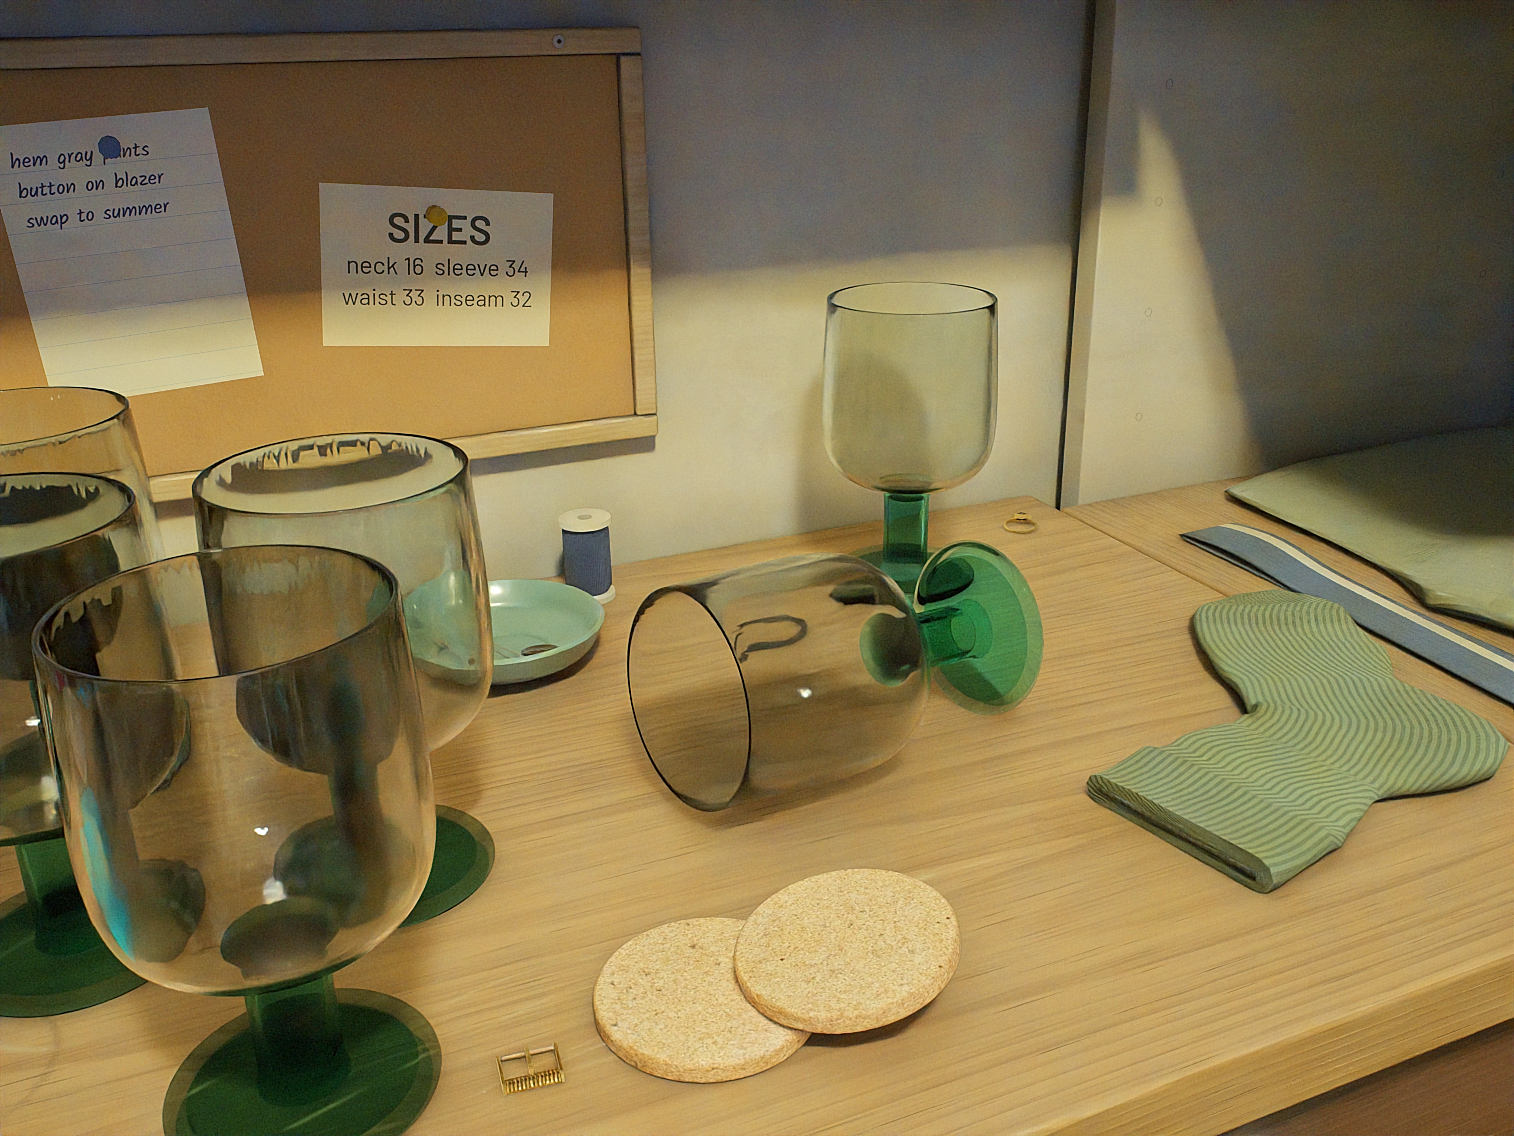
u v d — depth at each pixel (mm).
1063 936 455
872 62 730
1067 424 846
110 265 608
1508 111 883
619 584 739
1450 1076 495
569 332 704
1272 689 591
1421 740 548
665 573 752
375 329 664
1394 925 458
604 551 708
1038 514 832
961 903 472
